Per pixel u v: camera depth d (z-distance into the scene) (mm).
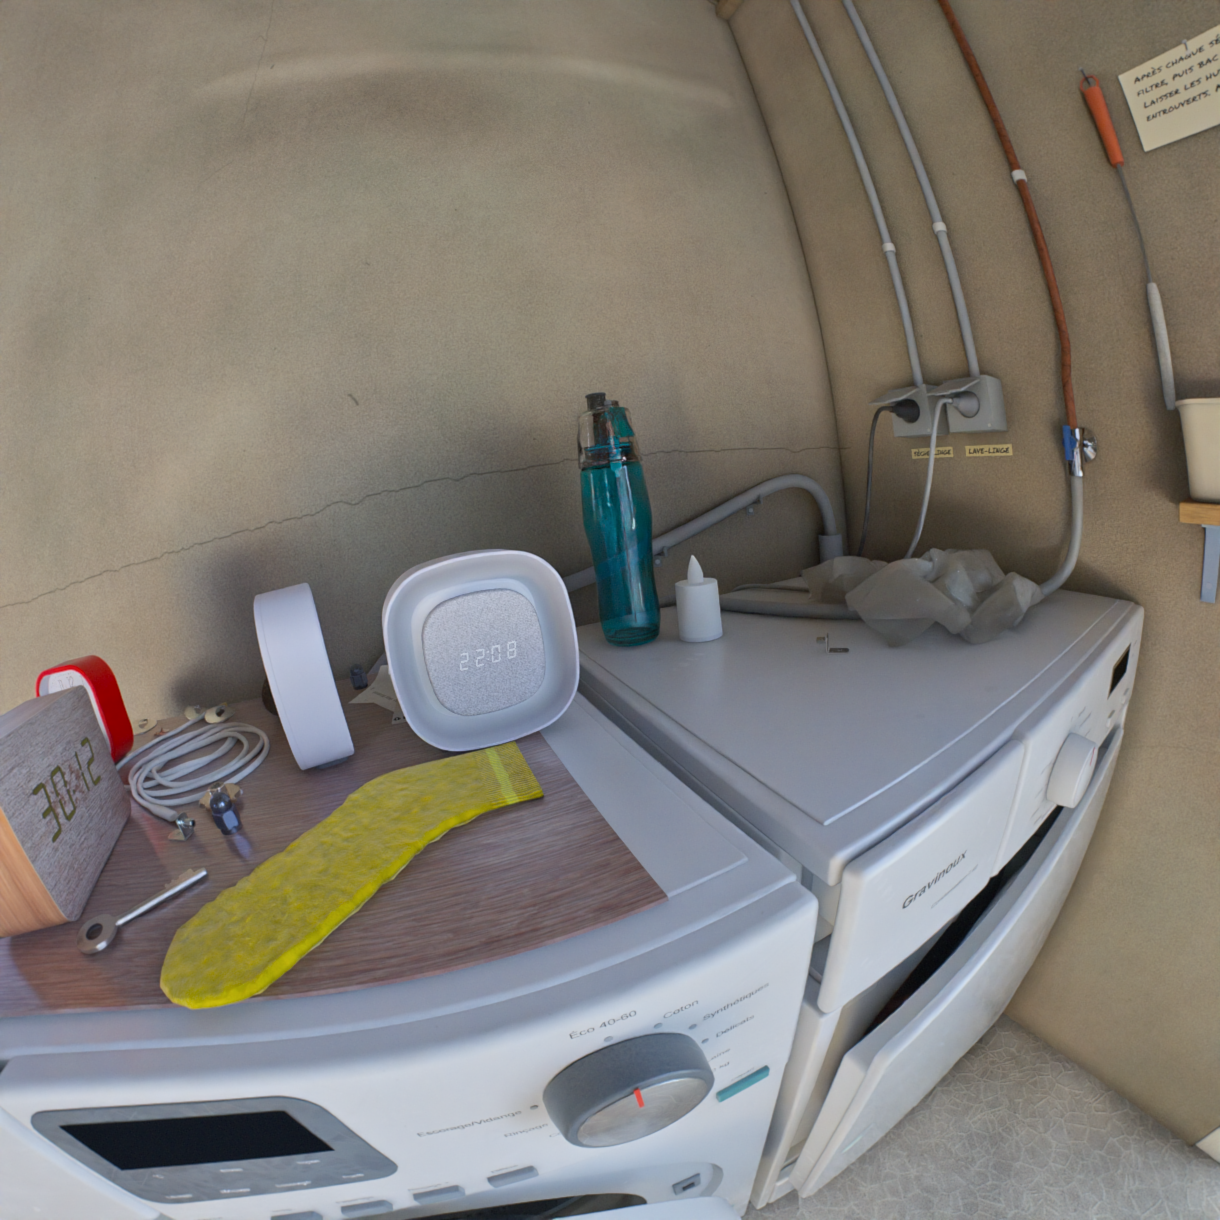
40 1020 72
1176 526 338
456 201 564
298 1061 101
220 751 337
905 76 412
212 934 141
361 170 494
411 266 564
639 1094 124
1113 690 340
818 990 231
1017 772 238
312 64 396
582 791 276
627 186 653
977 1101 425
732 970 160
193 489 501
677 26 601
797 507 864
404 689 312
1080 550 479
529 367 657
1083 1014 414
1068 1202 211
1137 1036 314
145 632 493
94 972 101
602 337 688
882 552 842
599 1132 123
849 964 198
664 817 246
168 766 314
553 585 352
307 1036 113
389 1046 116
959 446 635
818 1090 326
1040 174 334
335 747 303
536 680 348
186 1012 105
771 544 853
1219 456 226
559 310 657
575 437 699
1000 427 537
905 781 235
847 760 267
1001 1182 280
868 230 638
